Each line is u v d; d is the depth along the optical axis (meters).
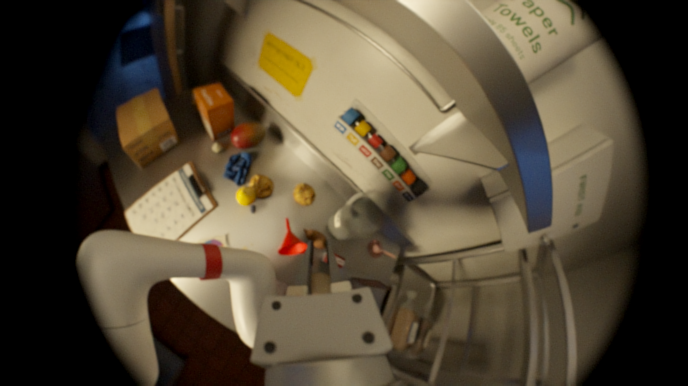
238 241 0.343
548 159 0.056
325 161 0.552
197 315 0.458
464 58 0.053
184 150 0.280
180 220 0.231
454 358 0.523
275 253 0.403
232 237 0.335
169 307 0.322
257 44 0.286
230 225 0.342
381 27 0.171
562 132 0.130
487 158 0.131
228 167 0.374
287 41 0.271
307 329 0.051
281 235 0.439
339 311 0.064
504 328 0.440
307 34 0.247
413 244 0.694
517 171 0.082
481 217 0.438
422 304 0.774
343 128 0.383
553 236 0.202
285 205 0.486
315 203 0.566
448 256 0.589
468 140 0.189
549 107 0.127
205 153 0.338
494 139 0.113
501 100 0.057
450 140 0.243
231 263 0.128
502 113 0.062
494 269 0.595
